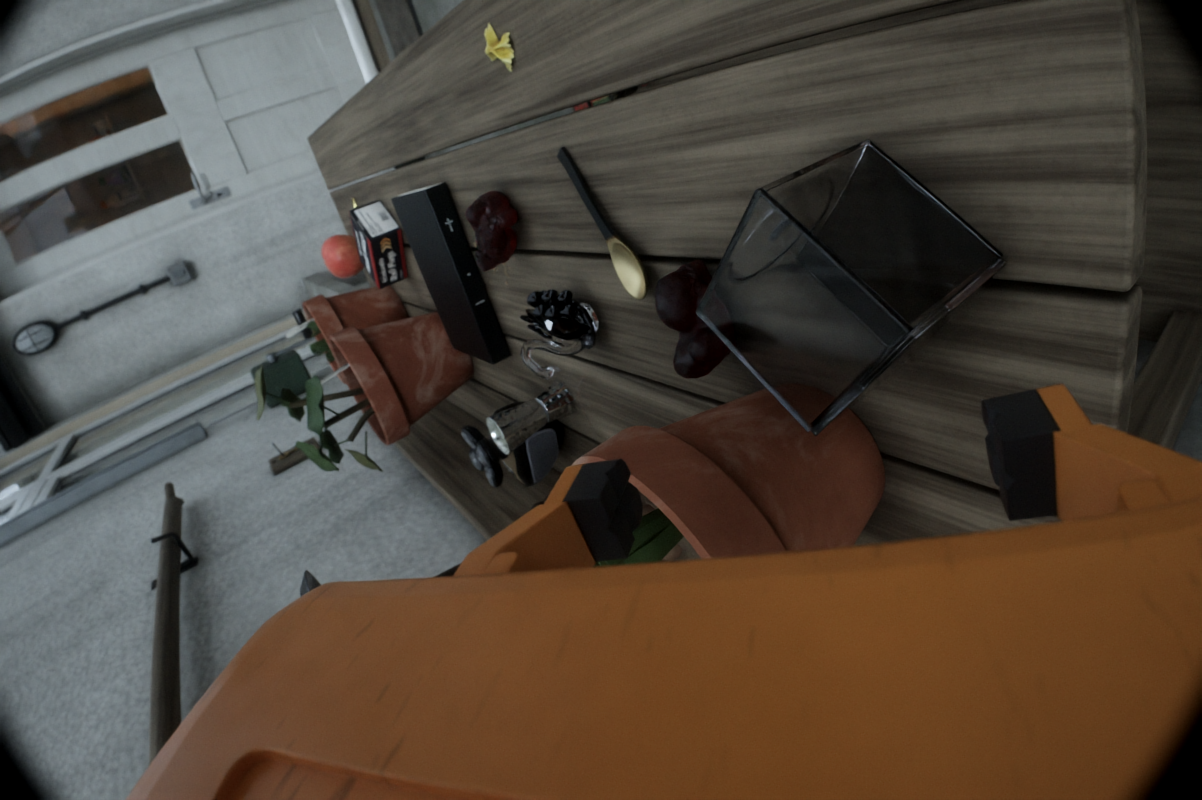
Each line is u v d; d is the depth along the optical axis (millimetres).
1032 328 233
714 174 340
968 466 289
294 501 1018
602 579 90
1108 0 159
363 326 1036
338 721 83
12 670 770
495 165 549
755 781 55
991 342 251
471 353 787
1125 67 166
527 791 63
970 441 282
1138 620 51
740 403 342
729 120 313
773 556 82
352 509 936
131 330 2420
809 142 281
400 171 769
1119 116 174
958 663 56
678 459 280
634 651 75
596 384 591
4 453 2143
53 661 770
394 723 79
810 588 73
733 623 73
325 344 1090
